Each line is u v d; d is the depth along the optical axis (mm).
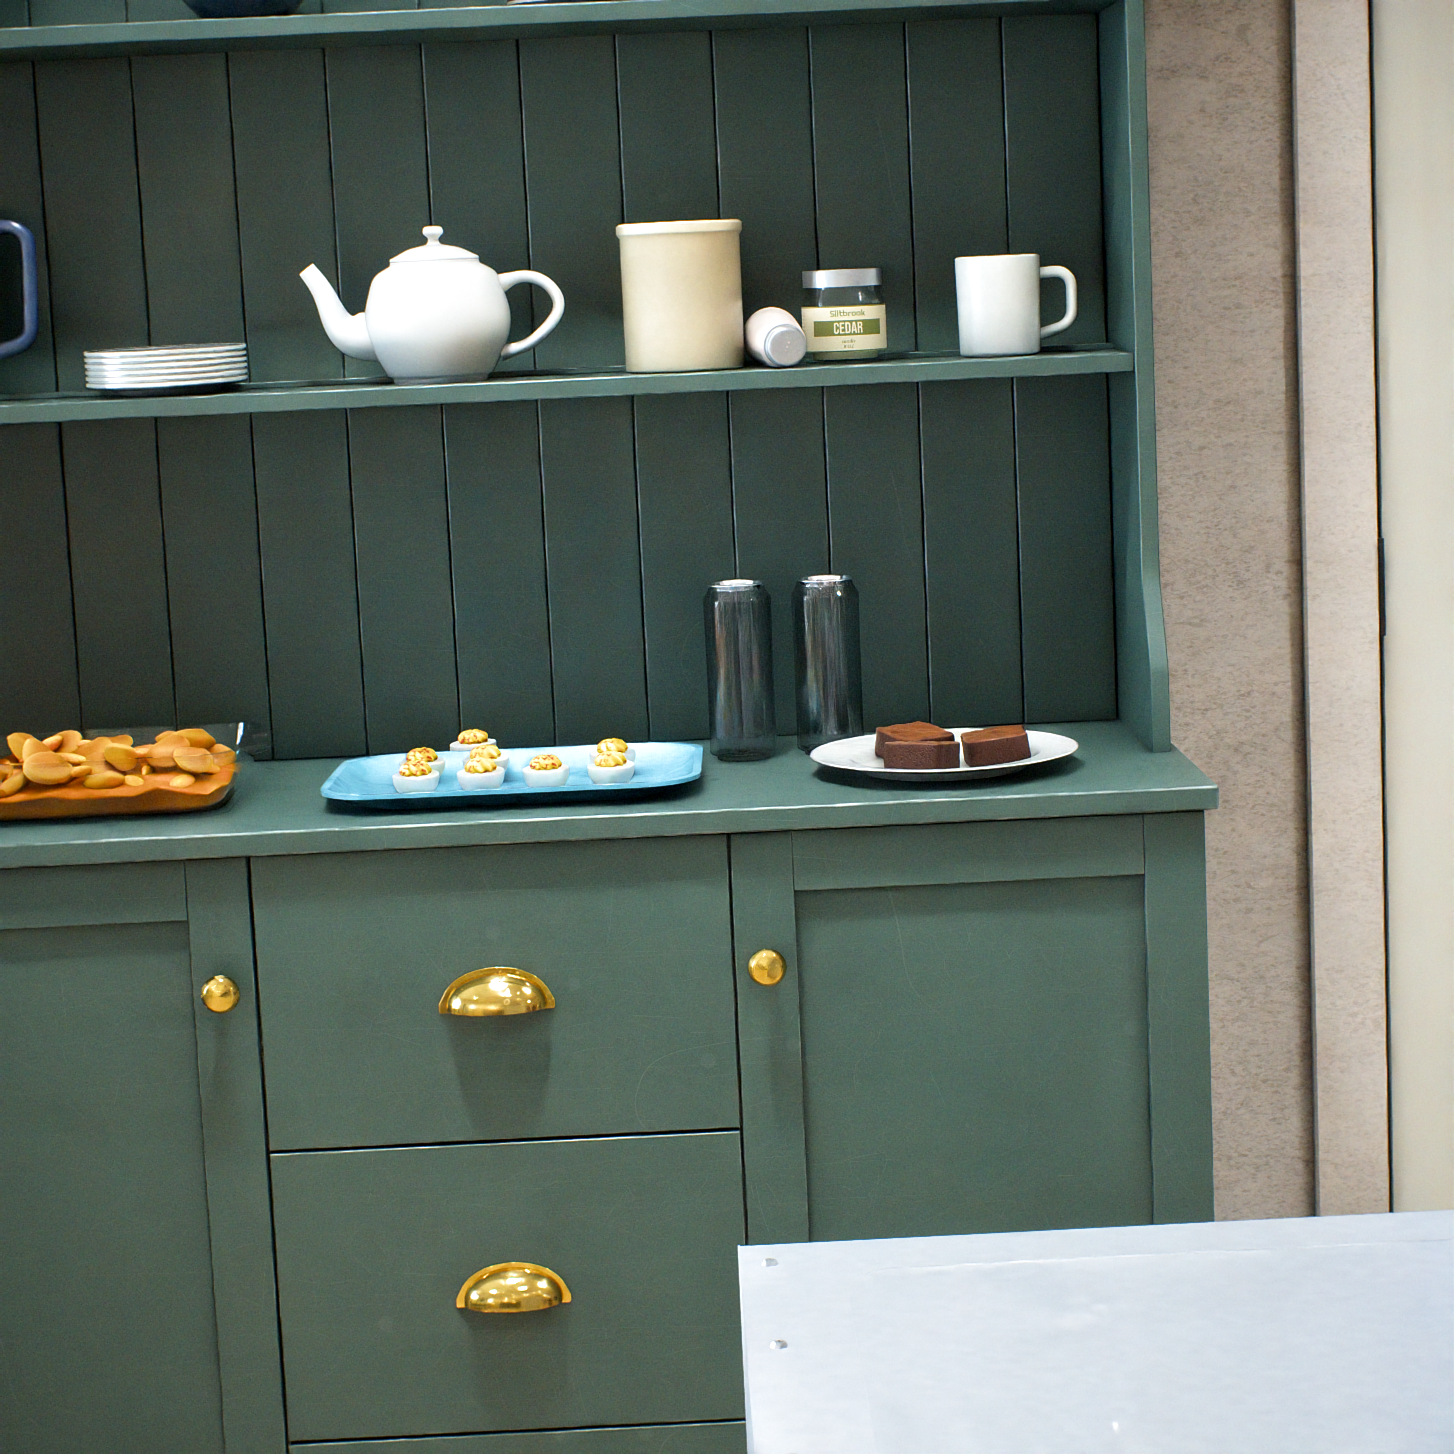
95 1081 2870
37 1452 2916
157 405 3010
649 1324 2903
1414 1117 3354
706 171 3168
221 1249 2885
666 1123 2878
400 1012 2858
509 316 3072
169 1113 2875
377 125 3155
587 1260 2894
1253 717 3287
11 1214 2885
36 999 2858
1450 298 3236
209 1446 2919
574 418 3199
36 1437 2914
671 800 2887
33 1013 2860
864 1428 1456
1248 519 3259
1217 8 3187
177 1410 2914
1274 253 3222
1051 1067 2886
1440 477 3261
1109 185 3135
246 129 3153
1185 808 2835
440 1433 2915
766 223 3176
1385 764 3302
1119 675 3233
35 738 2956
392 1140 2875
